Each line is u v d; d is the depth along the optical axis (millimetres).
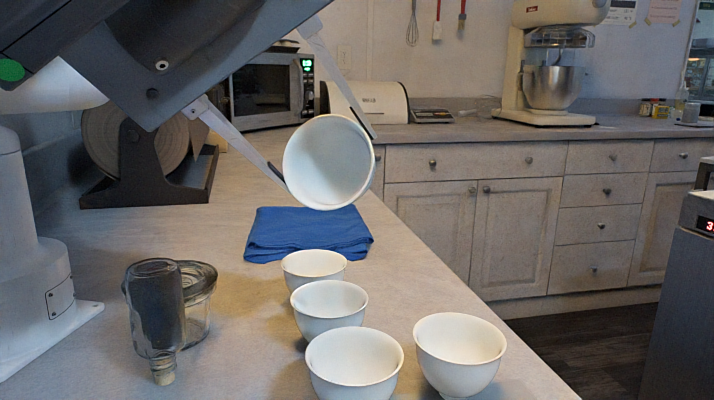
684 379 1178
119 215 780
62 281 427
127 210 807
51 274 411
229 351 416
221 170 1126
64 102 410
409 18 2318
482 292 2129
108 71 236
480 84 2501
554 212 2101
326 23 2233
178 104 257
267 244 641
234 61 251
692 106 2381
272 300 507
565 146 2020
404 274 578
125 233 698
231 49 246
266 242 649
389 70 2365
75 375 380
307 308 434
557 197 2082
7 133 388
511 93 2365
